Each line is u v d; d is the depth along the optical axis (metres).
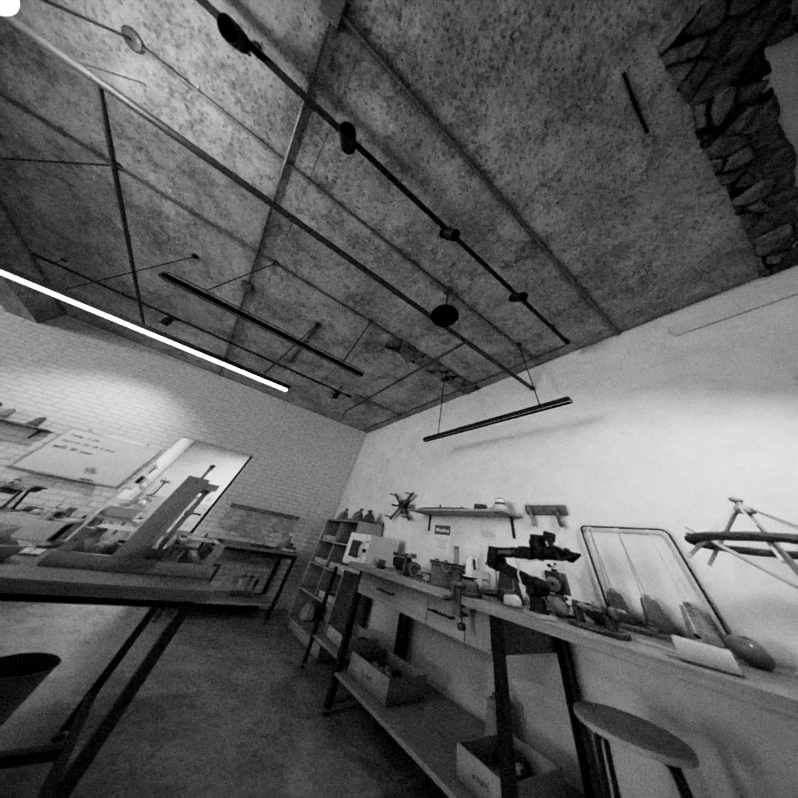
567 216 1.587
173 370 3.726
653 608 1.071
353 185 1.623
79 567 0.898
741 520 1.117
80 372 3.089
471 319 2.378
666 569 1.114
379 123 1.366
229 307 1.601
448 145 1.397
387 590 1.598
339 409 4.501
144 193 1.866
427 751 1.016
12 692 0.900
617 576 1.282
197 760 1.000
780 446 1.173
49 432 2.641
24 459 2.469
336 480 4.286
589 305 2.073
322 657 1.961
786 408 1.236
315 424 4.649
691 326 1.820
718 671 0.642
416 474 3.079
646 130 1.238
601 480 1.610
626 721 0.792
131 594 0.810
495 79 1.183
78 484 2.592
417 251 1.917
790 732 0.789
